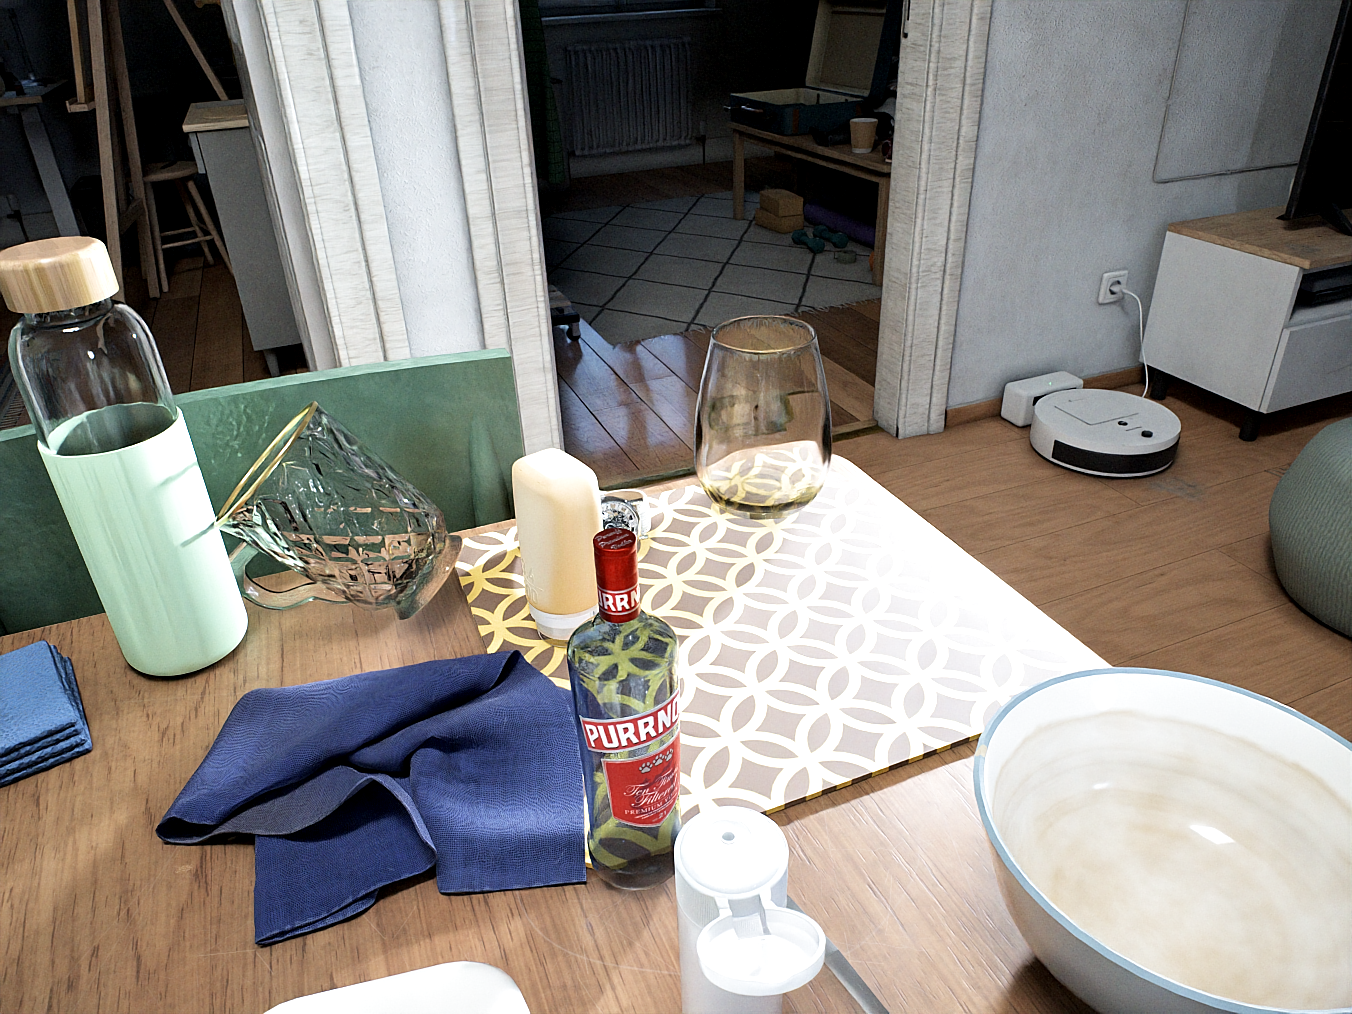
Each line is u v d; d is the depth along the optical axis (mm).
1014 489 2151
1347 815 334
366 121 1595
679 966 349
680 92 5423
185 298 3706
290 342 2821
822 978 343
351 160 1614
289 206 1744
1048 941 297
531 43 2744
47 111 4426
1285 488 1710
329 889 379
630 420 2551
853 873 382
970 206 2175
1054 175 2227
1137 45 2150
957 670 482
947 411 2424
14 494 555
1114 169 2288
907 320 2250
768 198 4227
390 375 615
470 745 428
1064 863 365
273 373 2880
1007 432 2406
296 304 2202
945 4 1912
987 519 2042
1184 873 360
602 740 333
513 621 532
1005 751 359
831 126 3878
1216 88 2295
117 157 3172
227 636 511
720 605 539
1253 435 2305
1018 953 348
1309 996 310
